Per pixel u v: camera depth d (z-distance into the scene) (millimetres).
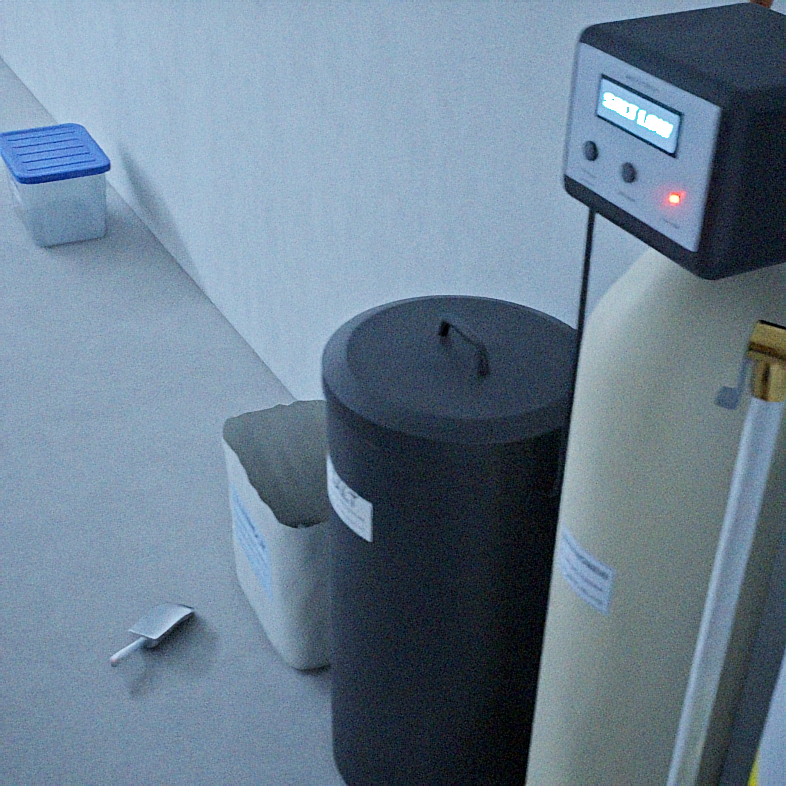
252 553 2413
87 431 3042
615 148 1181
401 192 2404
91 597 2546
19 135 3993
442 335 1842
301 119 2739
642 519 1336
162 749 2219
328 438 1844
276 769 2188
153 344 3398
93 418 3090
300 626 2323
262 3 2776
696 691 1105
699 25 1200
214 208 3395
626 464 1316
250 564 2453
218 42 3071
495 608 1826
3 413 3097
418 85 2246
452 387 1726
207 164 3360
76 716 2278
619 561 1380
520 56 1942
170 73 3450
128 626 2478
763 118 1050
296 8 2625
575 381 1580
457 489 1694
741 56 1121
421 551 1765
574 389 1587
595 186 1224
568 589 1472
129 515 2773
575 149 1238
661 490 1307
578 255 1933
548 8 1849
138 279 3713
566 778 1596
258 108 2944
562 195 1932
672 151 1109
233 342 3419
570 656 1505
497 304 1934
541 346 1828
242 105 3030
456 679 1895
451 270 2303
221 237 3402
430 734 1964
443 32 2127
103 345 3386
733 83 1058
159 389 3209
